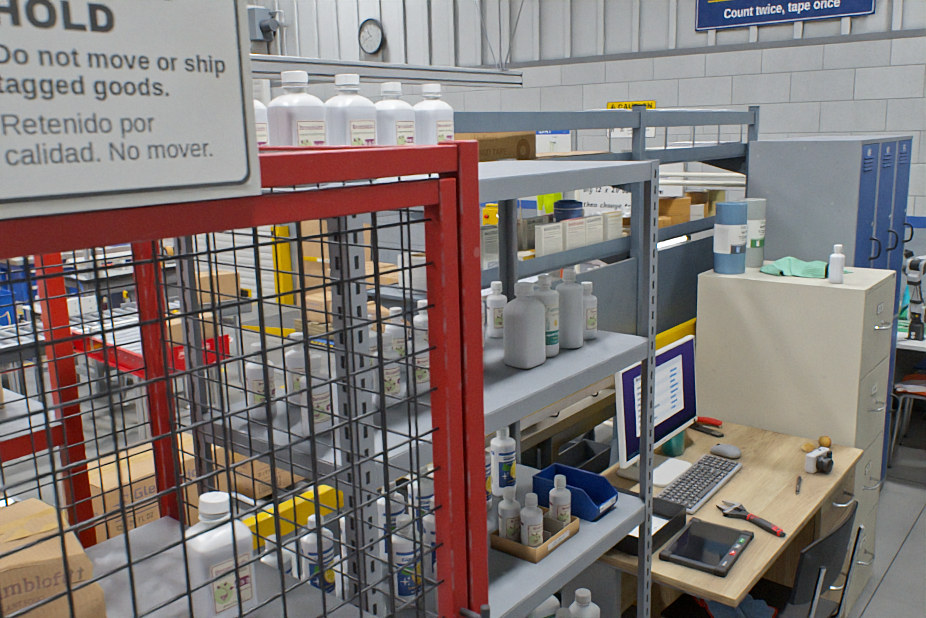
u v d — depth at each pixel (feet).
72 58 1.939
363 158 2.707
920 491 14.125
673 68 20.062
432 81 11.636
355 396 3.741
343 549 5.751
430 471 3.222
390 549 3.070
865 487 10.506
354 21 26.387
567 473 7.105
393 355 5.103
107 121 2.020
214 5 2.213
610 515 6.721
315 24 27.514
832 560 7.477
